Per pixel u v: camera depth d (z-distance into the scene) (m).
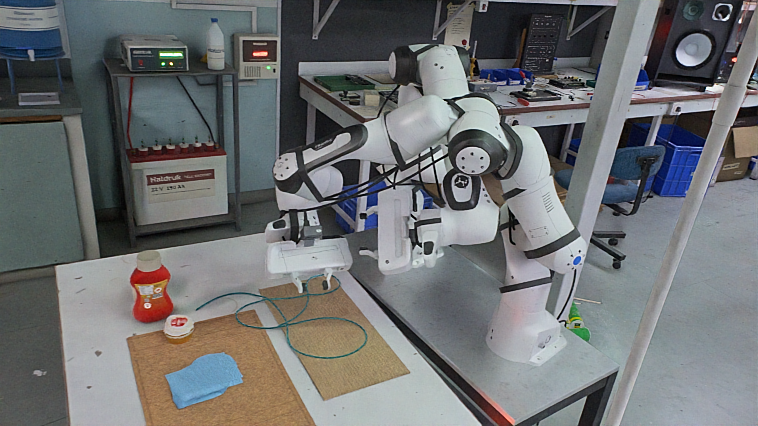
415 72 1.447
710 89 4.360
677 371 2.641
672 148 4.425
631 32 2.022
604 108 2.161
